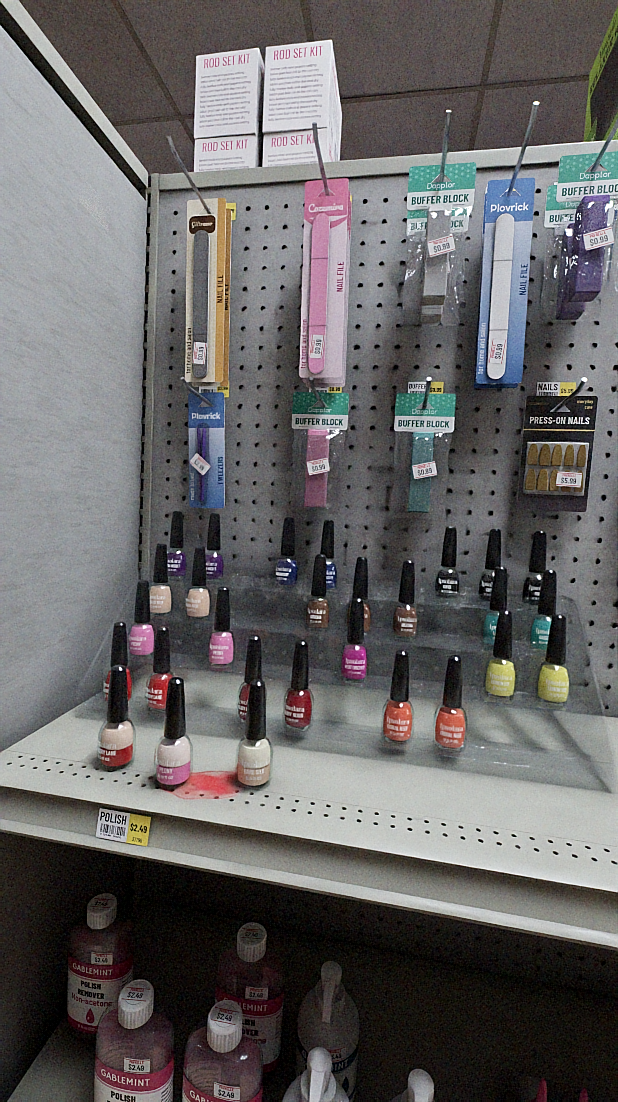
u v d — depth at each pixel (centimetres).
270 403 67.0
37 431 50.4
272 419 67.1
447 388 62.7
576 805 41.9
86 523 59.2
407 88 193.1
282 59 71.5
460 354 62.2
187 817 38.1
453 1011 60.6
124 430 65.9
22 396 48.2
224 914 73.3
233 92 73.1
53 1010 58.9
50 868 56.7
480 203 60.6
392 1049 56.0
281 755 47.8
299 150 72.1
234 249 66.5
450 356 62.4
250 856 37.3
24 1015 54.0
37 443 50.5
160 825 38.9
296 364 66.0
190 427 66.7
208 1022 43.4
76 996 54.6
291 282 65.4
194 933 69.7
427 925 67.7
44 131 48.8
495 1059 55.5
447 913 34.0
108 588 64.6
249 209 70.9
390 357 63.7
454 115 204.9
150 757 46.2
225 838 37.9
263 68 74.5
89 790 40.6
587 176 51.5
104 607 64.0
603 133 69.3
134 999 44.9
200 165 74.8
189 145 229.5
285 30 171.5
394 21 166.7
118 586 66.9
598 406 59.7
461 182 53.8
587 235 50.4
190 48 180.1
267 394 67.0
